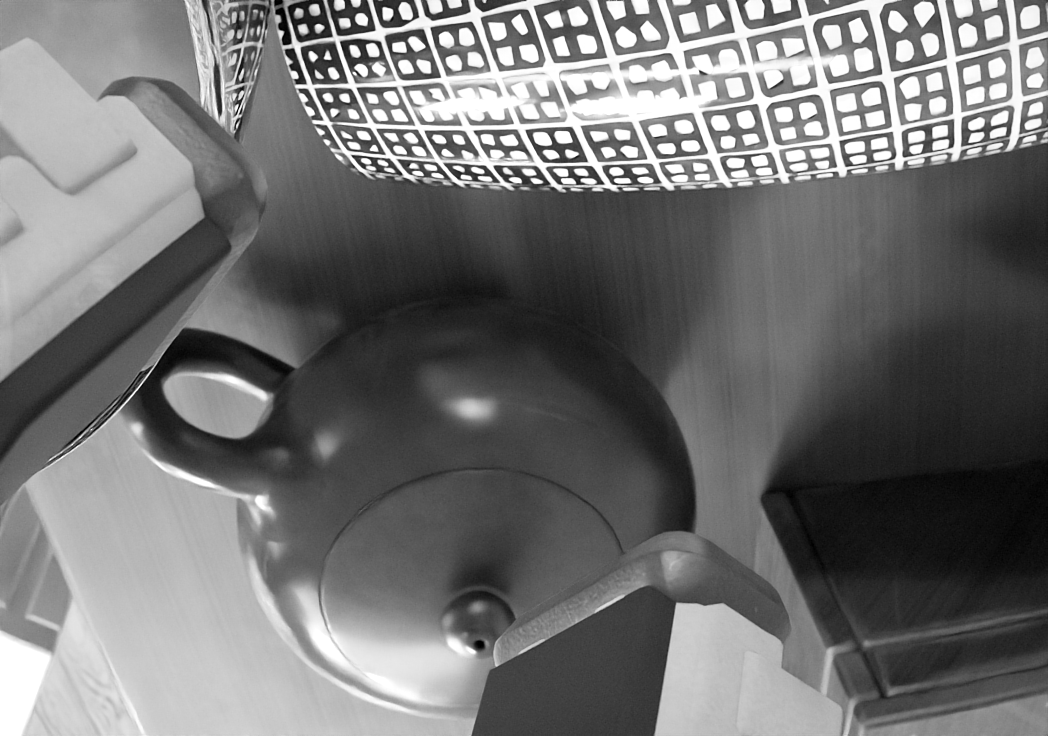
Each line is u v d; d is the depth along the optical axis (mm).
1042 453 315
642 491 241
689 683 75
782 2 140
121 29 111
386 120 171
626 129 159
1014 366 301
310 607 243
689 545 82
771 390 298
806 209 277
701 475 307
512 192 269
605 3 147
